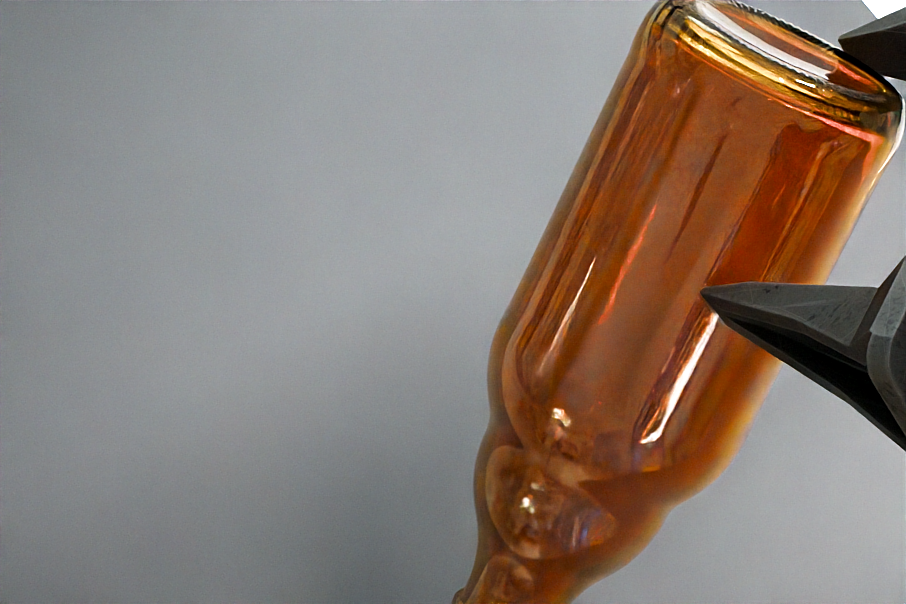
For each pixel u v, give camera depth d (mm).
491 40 821
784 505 739
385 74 814
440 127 804
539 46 820
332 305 771
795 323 515
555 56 818
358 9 826
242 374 759
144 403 754
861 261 780
